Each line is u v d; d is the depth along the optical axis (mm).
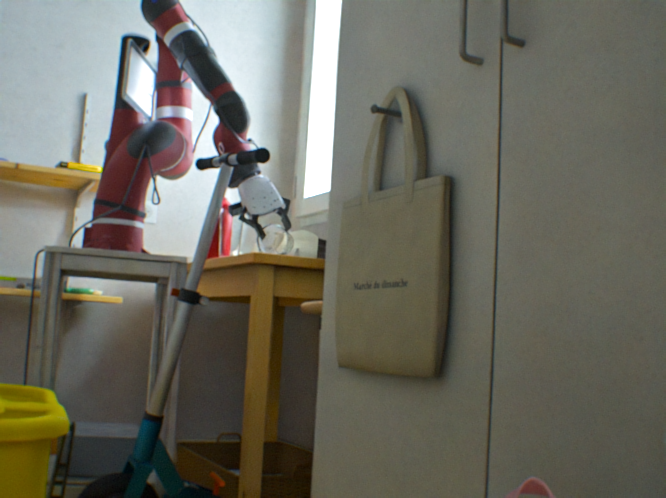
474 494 1019
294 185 3005
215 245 2398
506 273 1016
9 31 2652
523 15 1039
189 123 2210
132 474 1661
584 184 909
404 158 1269
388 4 1370
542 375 935
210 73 2019
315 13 3035
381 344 1219
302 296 2087
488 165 1074
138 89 2022
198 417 2869
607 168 879
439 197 1125
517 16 1050
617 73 879
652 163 822
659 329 790
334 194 1474
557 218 943
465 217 1107
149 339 2806
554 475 896
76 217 2715
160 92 2197
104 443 1816
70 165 2541
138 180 1954
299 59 3200
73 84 2748
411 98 1269
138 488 1629
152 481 1810
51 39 2721
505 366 996
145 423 1658
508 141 1041
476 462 1024
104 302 2598
